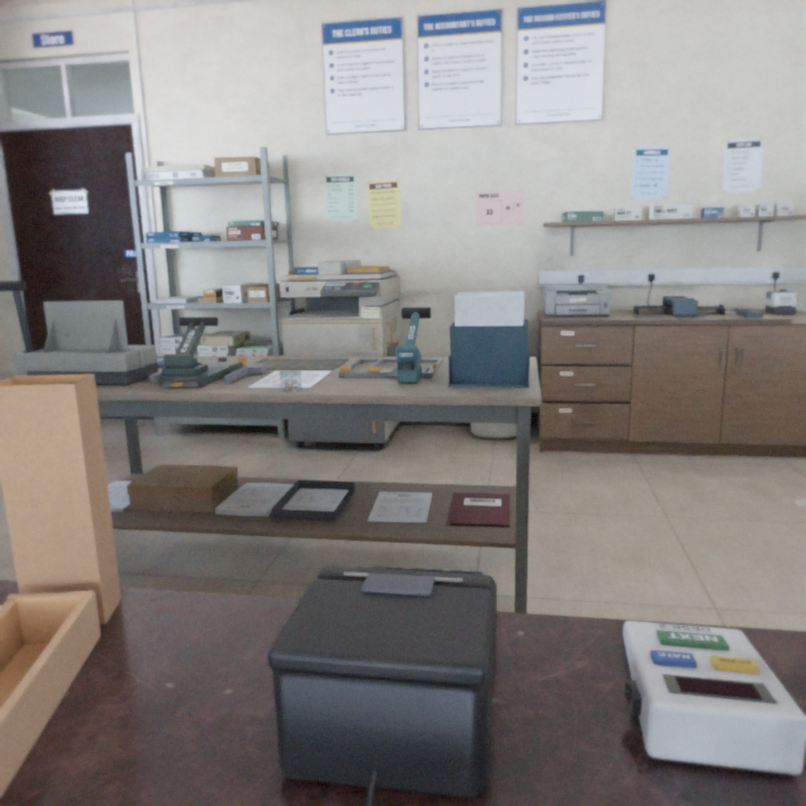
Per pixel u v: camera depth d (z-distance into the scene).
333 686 0.419
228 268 4.724
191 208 4.673
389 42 4.225
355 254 4.558
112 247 4.832
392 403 2.084
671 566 2.591
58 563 0.623
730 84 3.980
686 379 3.797
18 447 0.597
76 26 4.529
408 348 2.214
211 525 2.433
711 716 0.437
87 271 4.904
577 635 0.604
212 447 4.317
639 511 3.127
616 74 4.066
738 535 2.848
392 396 2.079
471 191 4.348
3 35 4.623
